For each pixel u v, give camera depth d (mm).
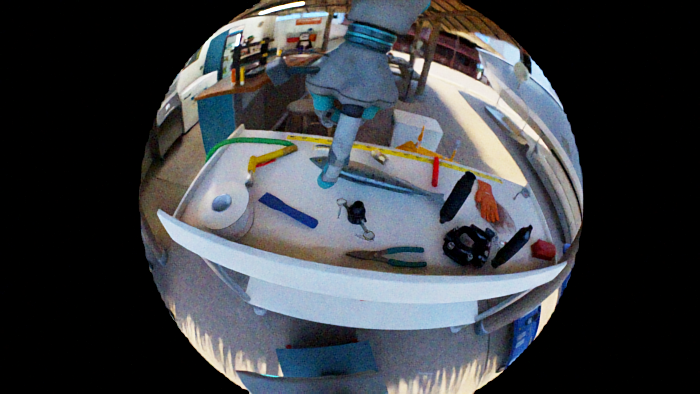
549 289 543
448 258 515
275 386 217
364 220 538
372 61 185
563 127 1489
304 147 747
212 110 1322
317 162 625
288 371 625
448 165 824
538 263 527
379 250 507
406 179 709
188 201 479
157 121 1103
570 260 399
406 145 1706
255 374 234
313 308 941
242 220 458
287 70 161
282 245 470
